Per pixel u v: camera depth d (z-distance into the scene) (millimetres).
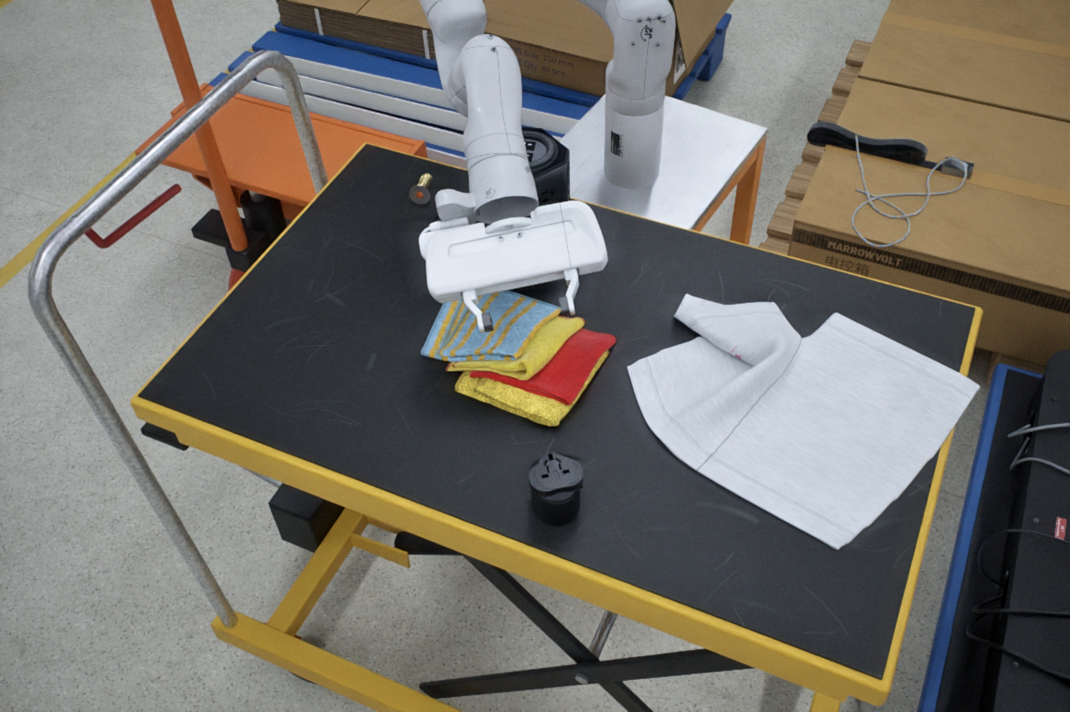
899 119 2297
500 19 2654
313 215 1459
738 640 1029
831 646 1010
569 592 1154
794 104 2949
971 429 2172
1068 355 1909
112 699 1835
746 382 1178
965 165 2160
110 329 2438
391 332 1305
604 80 2696
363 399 1234
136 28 3322
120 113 3015
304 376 1260
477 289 1171
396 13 2873
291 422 1214
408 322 1315
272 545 2035
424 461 1171
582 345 1256
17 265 2594
